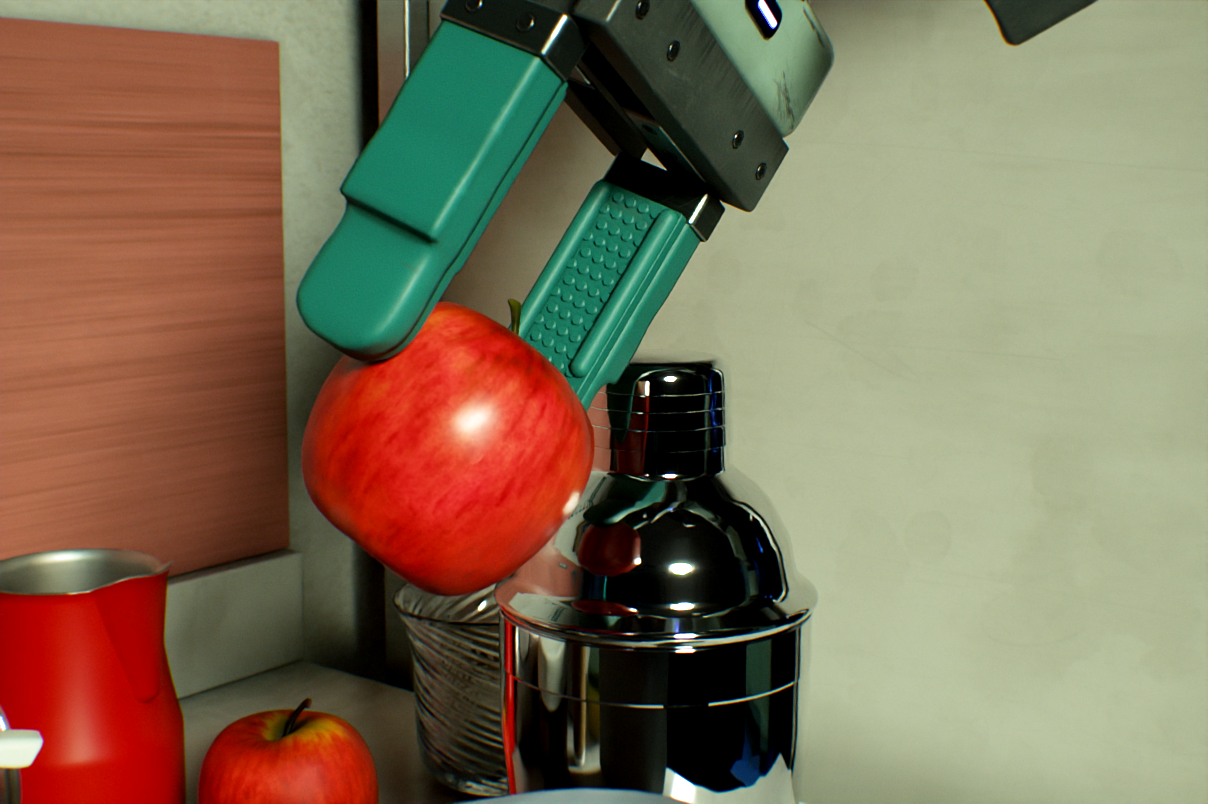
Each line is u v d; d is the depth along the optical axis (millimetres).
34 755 399
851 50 648
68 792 593
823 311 668
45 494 722
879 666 668
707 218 402
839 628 678
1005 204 614
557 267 404
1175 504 585
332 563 879
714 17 353
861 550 668
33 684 592
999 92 611
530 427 333
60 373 723
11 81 691
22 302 704
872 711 672
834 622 679
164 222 762
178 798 631
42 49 702
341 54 854
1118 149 585
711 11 351
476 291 786
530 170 758
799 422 680
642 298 397
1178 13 567
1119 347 592
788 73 387
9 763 396
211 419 795
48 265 713
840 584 676
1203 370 574
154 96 752
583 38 332
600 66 365
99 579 658
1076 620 613
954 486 639
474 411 329
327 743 568
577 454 346
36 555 649
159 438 770
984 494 631
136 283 752
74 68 716
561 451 340
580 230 405
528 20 328
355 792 568
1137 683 601
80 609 594
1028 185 607
